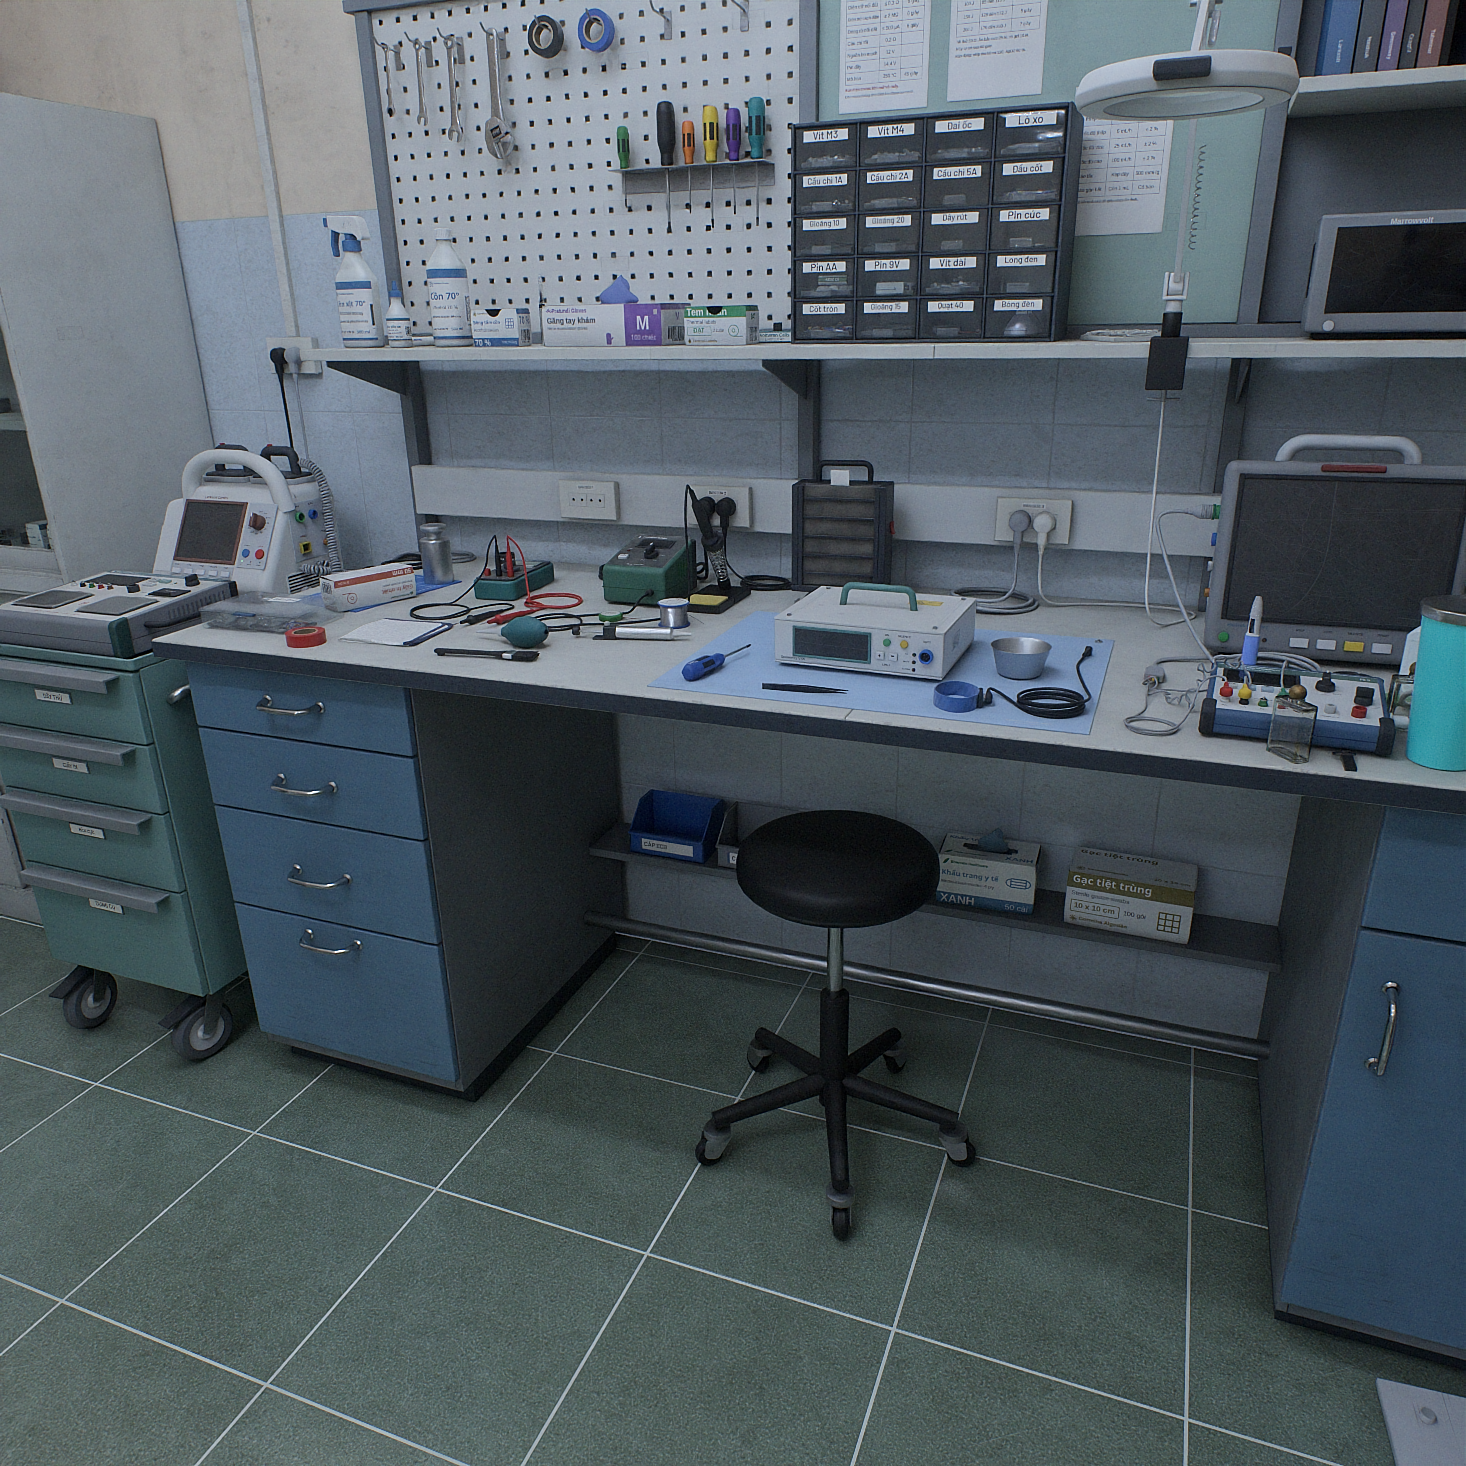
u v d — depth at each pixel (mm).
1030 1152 1961
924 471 2036
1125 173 1729
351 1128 2051
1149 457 1889
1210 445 1848
